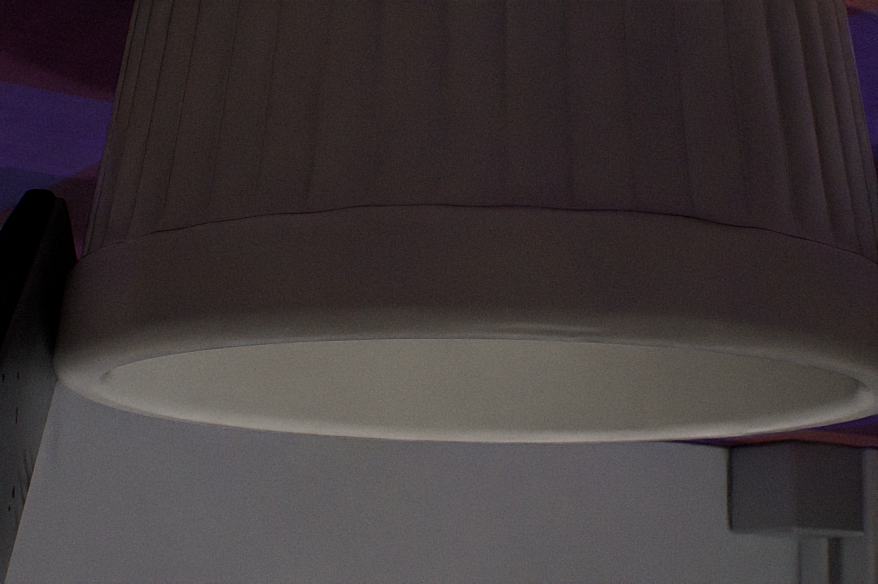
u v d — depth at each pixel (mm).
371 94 155
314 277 149
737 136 158
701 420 217
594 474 686
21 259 181
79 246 366
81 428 571
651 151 153
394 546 631
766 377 209
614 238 148
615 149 152
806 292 156
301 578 608
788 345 154
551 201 150
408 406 228
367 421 226
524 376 228
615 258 148
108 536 571
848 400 191
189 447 592
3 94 262
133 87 177
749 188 158
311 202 153
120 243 164
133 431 581
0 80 255
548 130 152
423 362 228
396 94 154
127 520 575
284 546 606
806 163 163
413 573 633
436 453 646
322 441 620
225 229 154
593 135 152
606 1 157
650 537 697
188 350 158
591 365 226
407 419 227
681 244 150
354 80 155
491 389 229
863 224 170
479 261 147
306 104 156
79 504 567
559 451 678
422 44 155
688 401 219
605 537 684
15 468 172
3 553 168
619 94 154
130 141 171
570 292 146
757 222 156
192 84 165
